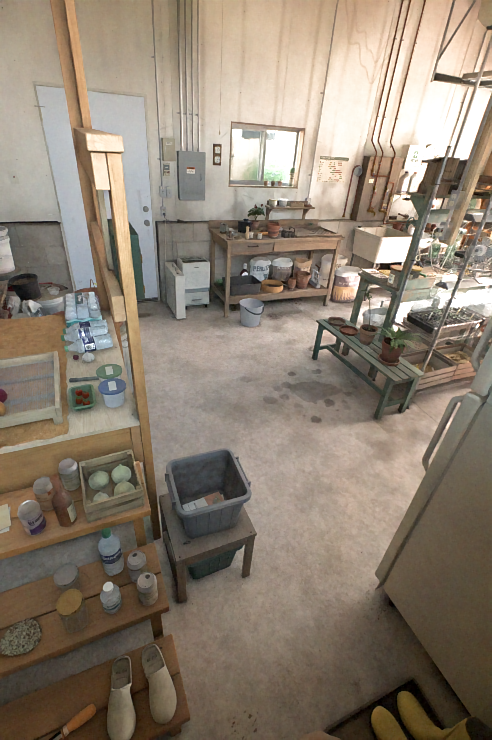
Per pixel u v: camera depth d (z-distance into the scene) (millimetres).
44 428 1350
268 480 2273
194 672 1441
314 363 3508
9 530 1234
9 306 3057
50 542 1230
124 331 2549
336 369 3443
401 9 3843
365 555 1900
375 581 1790
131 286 1136
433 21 4049
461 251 2694
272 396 3014
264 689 1411
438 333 2610
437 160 2494
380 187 4758
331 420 2805
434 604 1393
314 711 1367
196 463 1621
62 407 1464
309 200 4563
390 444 2624
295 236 4114
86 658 1455
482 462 1112
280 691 1409
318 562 1852
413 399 3115
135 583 1314
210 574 1765
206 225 4181
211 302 4599
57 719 1152
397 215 5271
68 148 3390
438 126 4764
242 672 1451
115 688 1214
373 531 2022
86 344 1791
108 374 1540
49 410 1324
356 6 3687
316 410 2897
